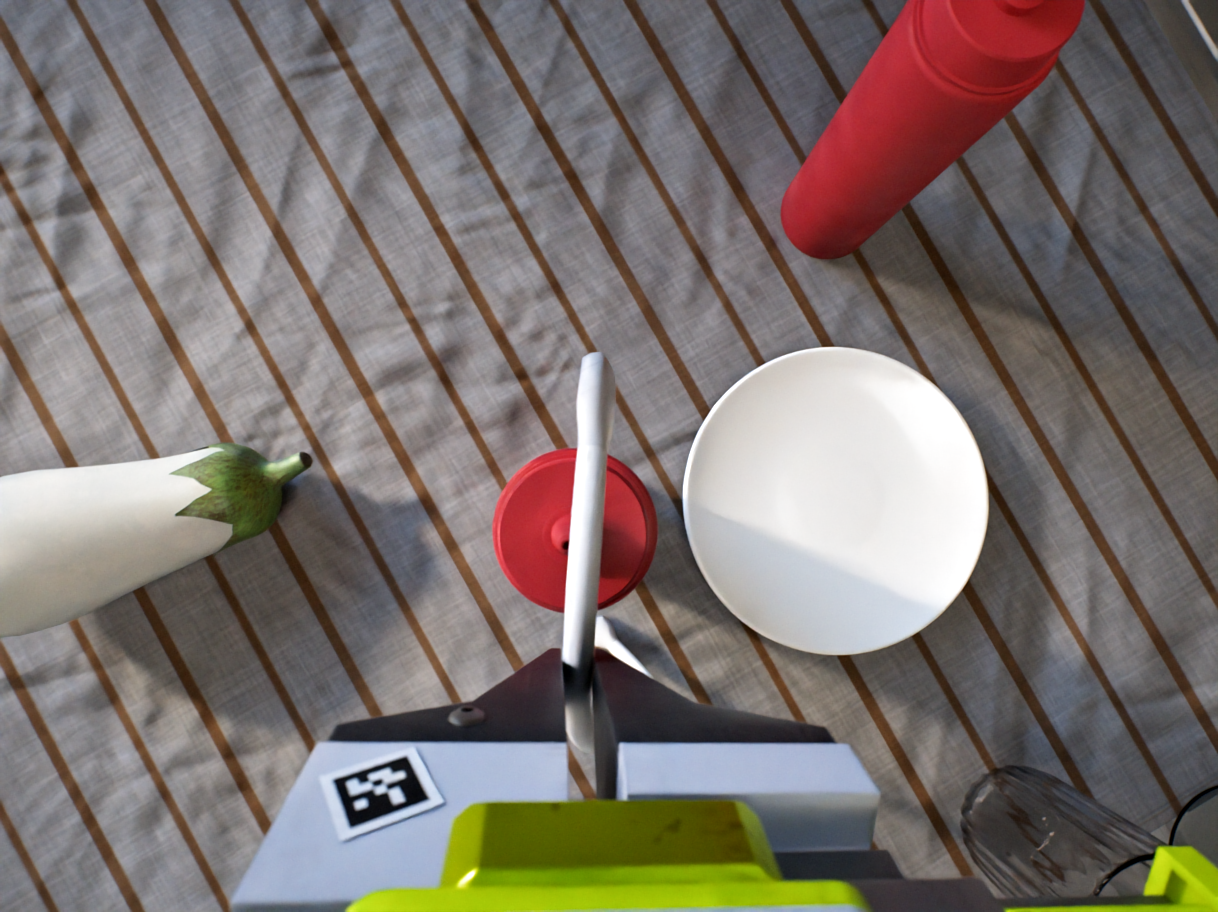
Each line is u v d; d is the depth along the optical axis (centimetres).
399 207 37.1
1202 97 38.5
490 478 36.6
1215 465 37.5
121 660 35.7
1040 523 37.2
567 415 36.8
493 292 37.0
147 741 35.6
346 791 8.9
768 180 37.6
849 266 37.5
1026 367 37.5
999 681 36.7
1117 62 38.4
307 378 36.6
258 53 37.3
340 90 37.3
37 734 35.5
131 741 35.6
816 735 11.3
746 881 6.7
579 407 16.8
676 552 36.6
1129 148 38.2
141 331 36.5
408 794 8.9
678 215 37.4
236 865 35.4
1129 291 37.8
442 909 6.2
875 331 37.4
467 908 6.2
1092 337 37.7
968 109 22.4
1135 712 36.8
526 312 37.0
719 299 37.3
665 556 36.6
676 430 36.9
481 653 36.2
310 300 36.8
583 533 15.0
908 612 35.5
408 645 36.1
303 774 9.2
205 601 36.0
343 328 36.7
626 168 37.5
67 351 36.4
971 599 36.9
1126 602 37.1
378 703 36.0
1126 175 38.1
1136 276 37.9
